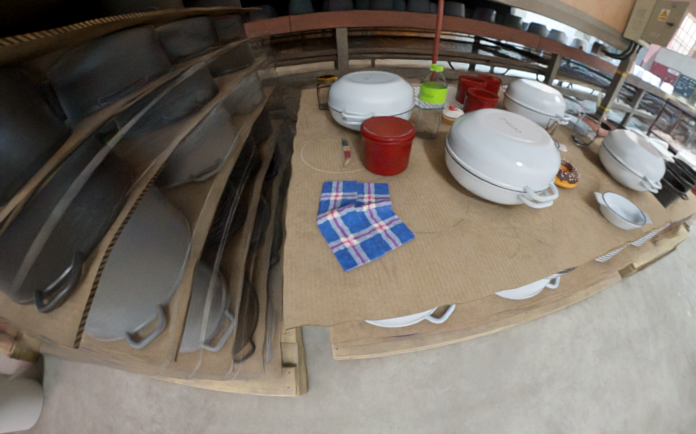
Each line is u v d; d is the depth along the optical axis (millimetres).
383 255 351
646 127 2557
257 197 592
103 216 156
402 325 404
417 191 445
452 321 409
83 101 167
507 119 377
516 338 642
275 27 1262
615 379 424
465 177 391
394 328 408
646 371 389
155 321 221
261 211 651
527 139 327
